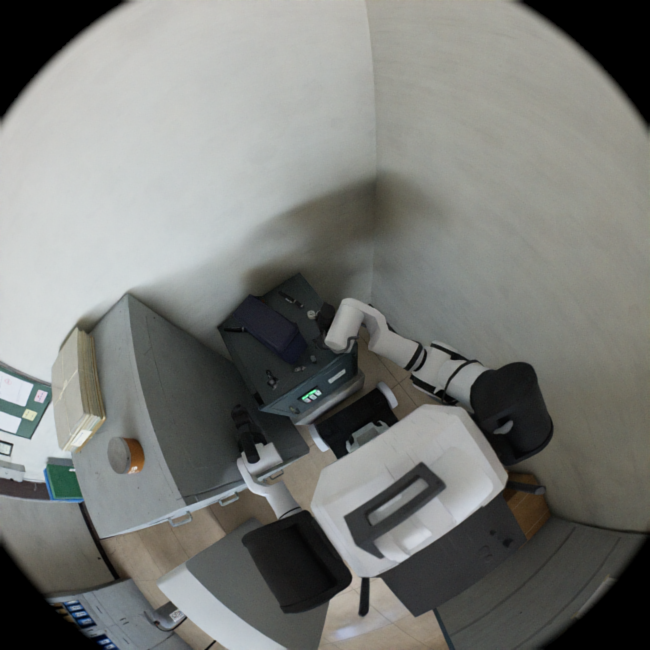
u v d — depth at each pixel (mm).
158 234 520
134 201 403
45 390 474
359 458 293
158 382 504
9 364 286
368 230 1075
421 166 590
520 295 552
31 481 534
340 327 529
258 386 808
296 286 948
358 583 1043
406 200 766
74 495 663
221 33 168
